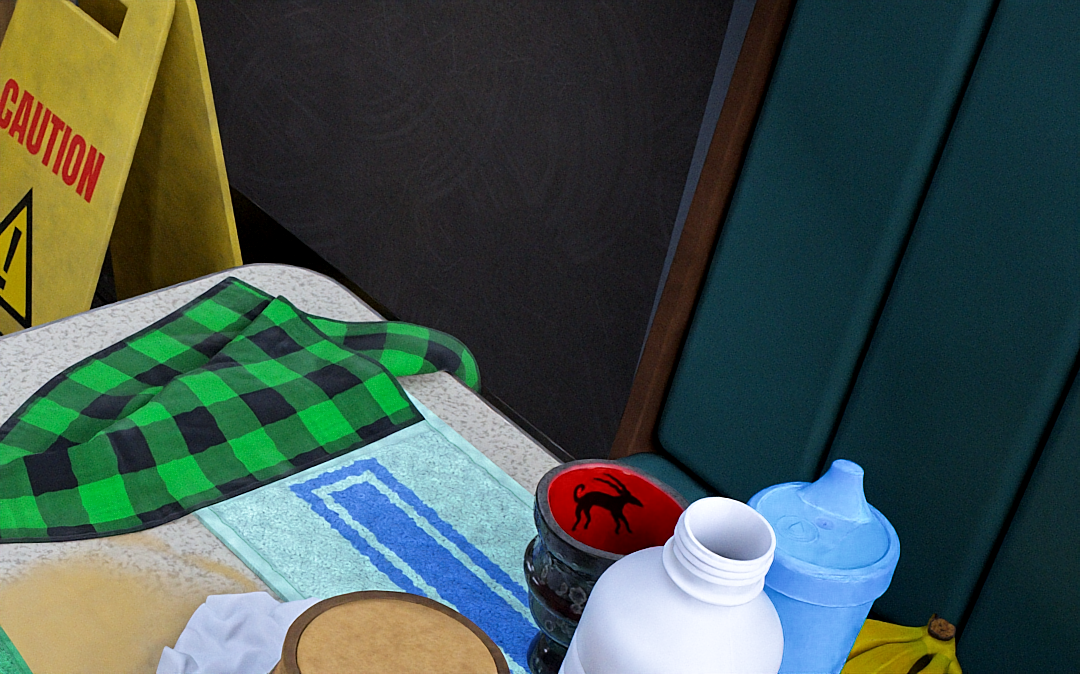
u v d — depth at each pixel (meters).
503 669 1.110
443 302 2.387
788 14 1.786
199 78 2.314
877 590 1.208
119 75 2.304
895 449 1.787
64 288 2.389
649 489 1.280
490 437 1.492
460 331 2.378
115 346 1.529
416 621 1.130
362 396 1.489
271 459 1.444
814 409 1.841
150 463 1.415
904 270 1.744
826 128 1.769
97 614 1.327
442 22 2.269
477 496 1.438
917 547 1.792
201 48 2.292
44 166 2.400
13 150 2.437
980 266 1.688
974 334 1.706
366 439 1.469
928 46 1.680
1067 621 1.699
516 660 1.324
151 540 1.382
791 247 1.822
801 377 1.844
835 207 1.779
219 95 2.601
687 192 2.048
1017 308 1.672
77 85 2.353
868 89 1.730
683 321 1.935
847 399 1.831
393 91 2.357
